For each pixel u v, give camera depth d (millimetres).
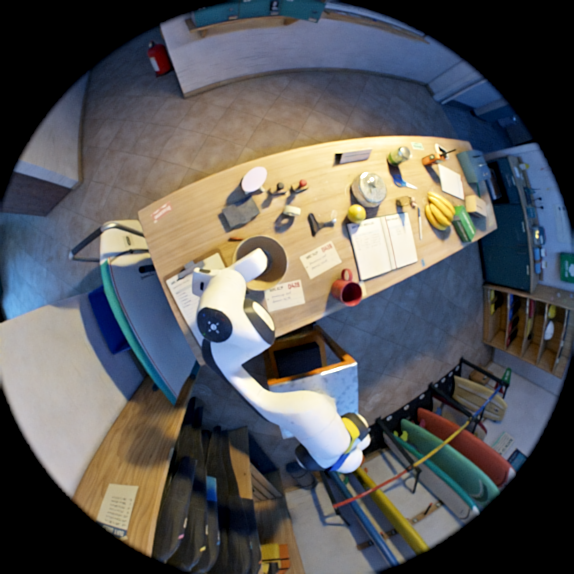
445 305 2040
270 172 720
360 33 755
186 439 1094
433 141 789
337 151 739
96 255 1436
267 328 454
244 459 1457
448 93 1338
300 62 1239
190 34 546
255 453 1963
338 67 1365
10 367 332
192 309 751
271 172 720
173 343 1206
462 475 1025
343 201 775
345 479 1915
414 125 1664
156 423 917
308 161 732
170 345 1173
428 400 2251
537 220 1077
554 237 870
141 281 1083
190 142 1425
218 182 699
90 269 1441
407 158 673
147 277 1143
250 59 1068
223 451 1475
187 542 358
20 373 393
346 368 1062
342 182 763
